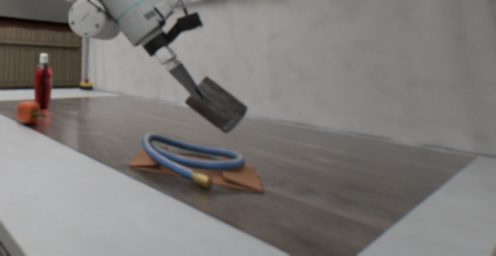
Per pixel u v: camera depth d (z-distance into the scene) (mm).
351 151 831
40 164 650
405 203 518
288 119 1246
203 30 1604
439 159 784
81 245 372
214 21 1551
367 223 447
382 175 651
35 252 356
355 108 1079
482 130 853
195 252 366
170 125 1094
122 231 406
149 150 653
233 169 607
